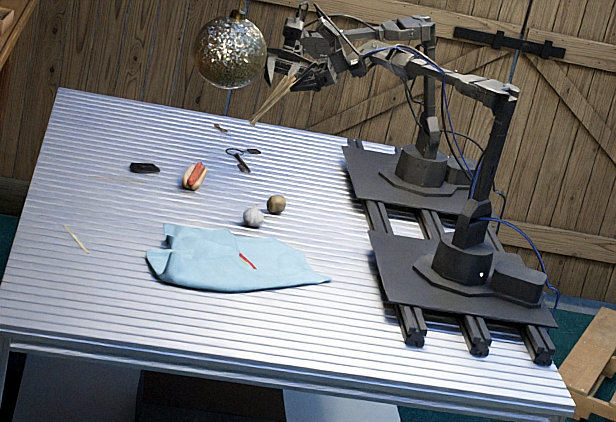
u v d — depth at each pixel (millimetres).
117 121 3727
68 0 4977
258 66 1487
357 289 3047
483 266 3068
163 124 3786
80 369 3821
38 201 3103
